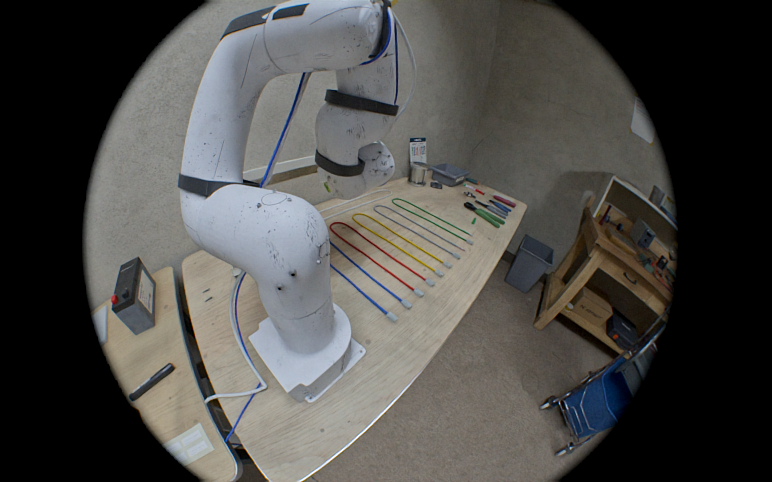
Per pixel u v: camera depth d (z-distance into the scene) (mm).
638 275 583
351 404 258
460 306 428
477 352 1051
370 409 255
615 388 507
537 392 818
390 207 758
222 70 126
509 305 1344
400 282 471
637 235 727
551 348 1042
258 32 107
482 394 849
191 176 143
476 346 1082
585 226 1027
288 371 224
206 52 247
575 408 557
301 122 536
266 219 136
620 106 610
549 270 1470
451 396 849
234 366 268
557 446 526
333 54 126
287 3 95
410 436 692
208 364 256
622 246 640
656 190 523
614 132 734
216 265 439
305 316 191
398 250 563
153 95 211
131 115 189
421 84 791
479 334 1149
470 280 495
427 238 623
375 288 450
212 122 144
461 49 830
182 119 298
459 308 423
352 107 226
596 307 917
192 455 123
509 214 847
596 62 577
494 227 729
